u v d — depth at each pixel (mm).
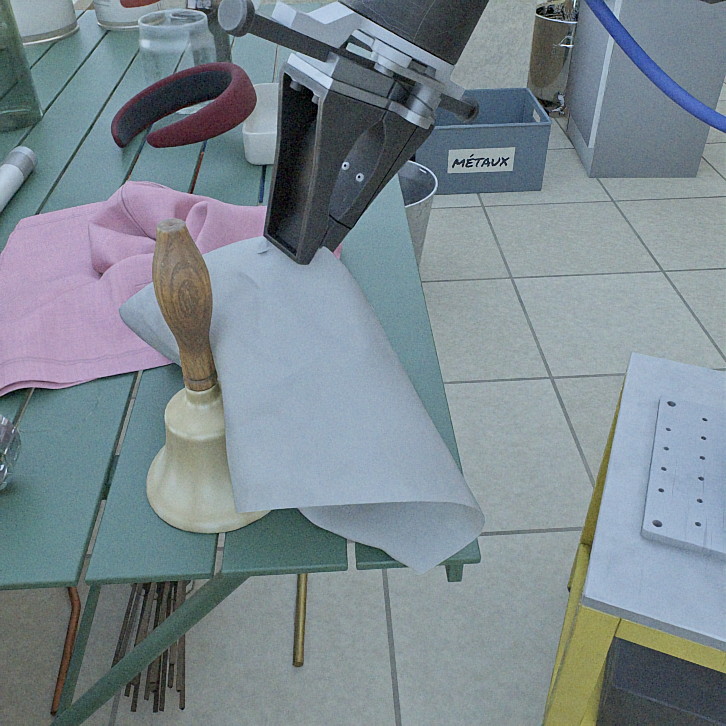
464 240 2043
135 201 565
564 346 1661
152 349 502
